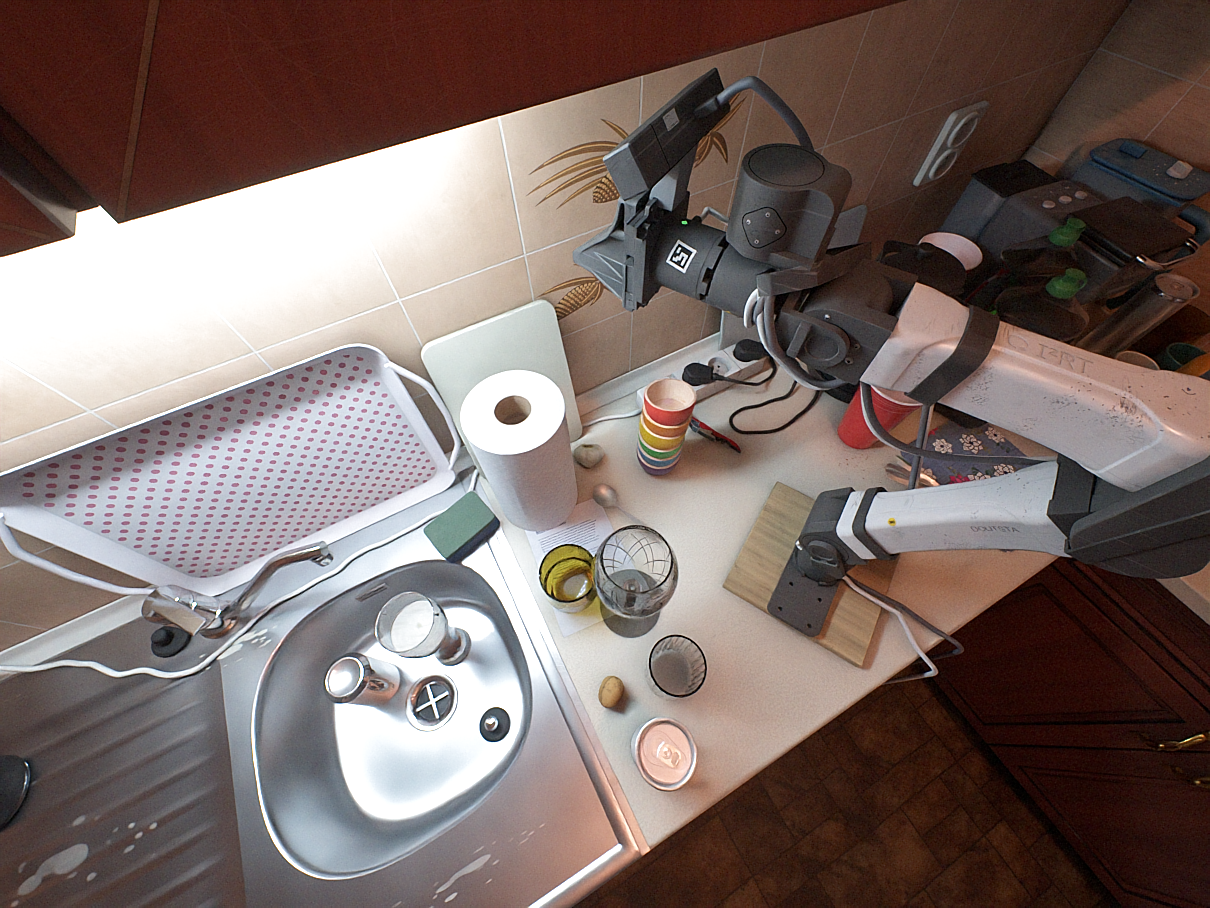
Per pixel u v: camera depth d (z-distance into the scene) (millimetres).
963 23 611
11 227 113
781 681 608
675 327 812
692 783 555
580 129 475
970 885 1130
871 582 654
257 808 558
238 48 109
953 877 1138
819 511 569
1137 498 299
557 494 647
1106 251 674
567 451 608
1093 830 1015
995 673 1070
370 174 416
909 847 1169
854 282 341
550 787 560
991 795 1217
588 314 684
